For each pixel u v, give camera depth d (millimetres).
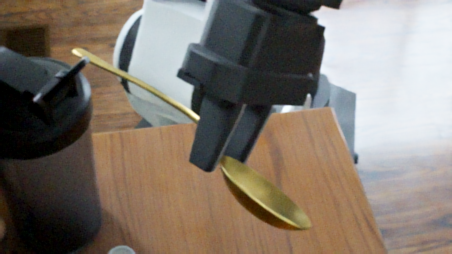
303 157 730
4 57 534
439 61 1954
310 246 661
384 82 1893
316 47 537
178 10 965
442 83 1898
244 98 488
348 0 2116
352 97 1616
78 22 2015
